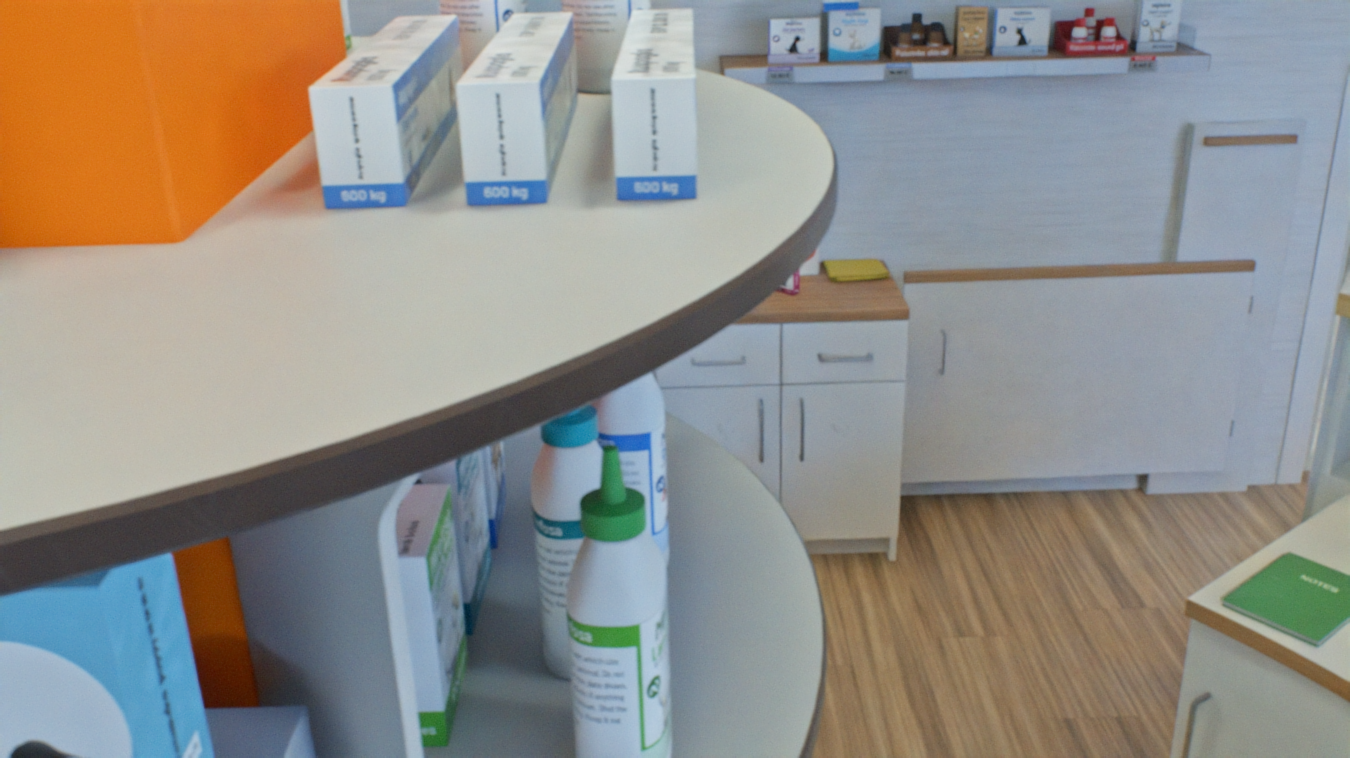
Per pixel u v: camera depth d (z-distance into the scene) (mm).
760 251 551
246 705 685
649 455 851
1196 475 3785
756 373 3255
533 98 612
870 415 3305
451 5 893
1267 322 3599
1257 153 3411
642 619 640
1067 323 3545
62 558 349
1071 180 3479
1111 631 3166
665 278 521
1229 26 3326
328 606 581
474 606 838
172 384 431
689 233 579
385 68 655
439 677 713
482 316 485
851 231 3526
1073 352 3580
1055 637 3149
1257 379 3667
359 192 630
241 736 569
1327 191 3496
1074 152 3449
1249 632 1894
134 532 357
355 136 619
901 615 3254
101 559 355
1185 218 3478
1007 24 3175
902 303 3224
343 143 620
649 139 621
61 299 516
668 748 697
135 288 527
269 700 668
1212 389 3637
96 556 354
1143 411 3657
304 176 698
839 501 3401
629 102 614
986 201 3499
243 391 424
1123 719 2854
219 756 557
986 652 3099
